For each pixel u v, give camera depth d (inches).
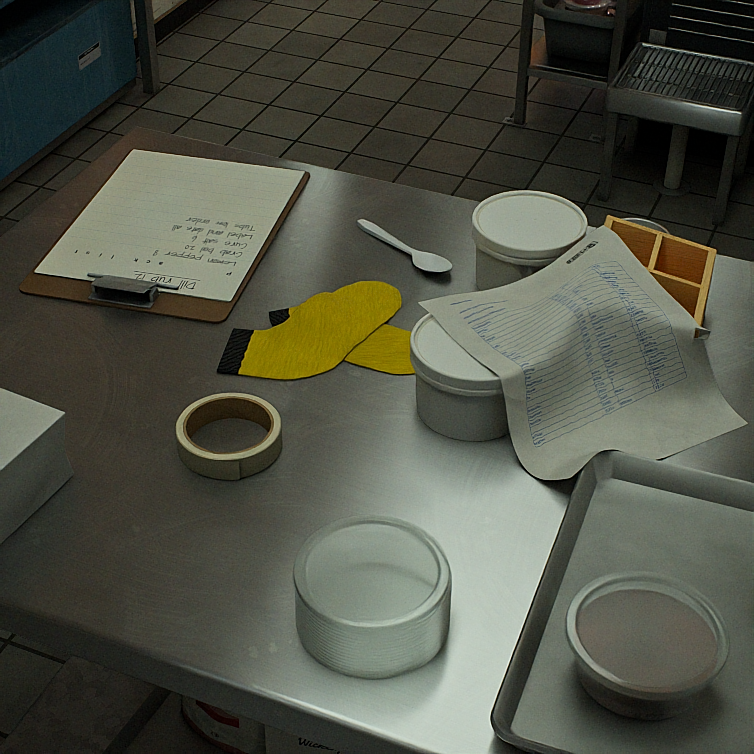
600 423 49.45
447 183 132.36
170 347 53.02
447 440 48.79
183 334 53.70
